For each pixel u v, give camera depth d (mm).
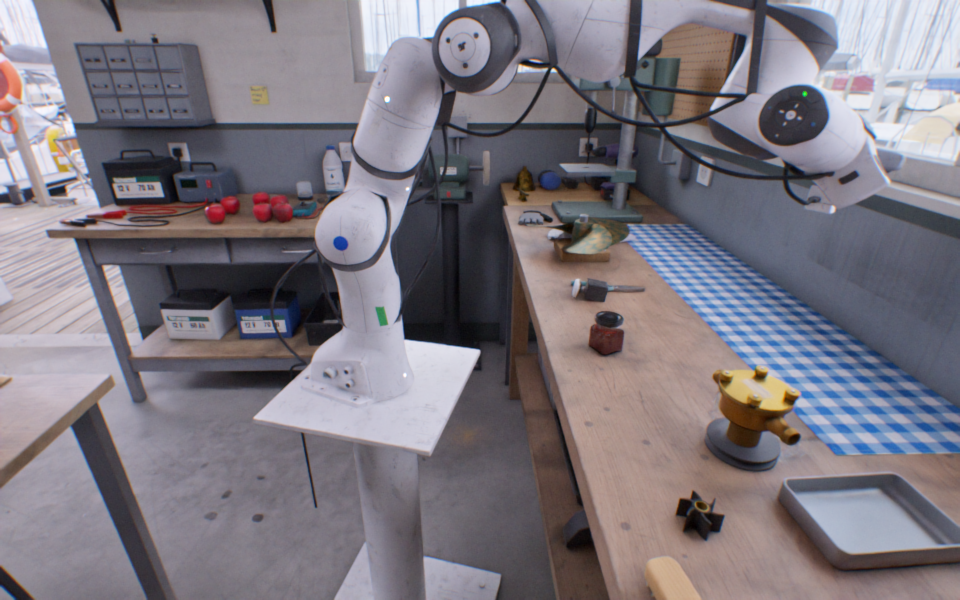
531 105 708
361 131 756
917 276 878
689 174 1761
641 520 599
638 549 563
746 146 659
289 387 973
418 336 2784
